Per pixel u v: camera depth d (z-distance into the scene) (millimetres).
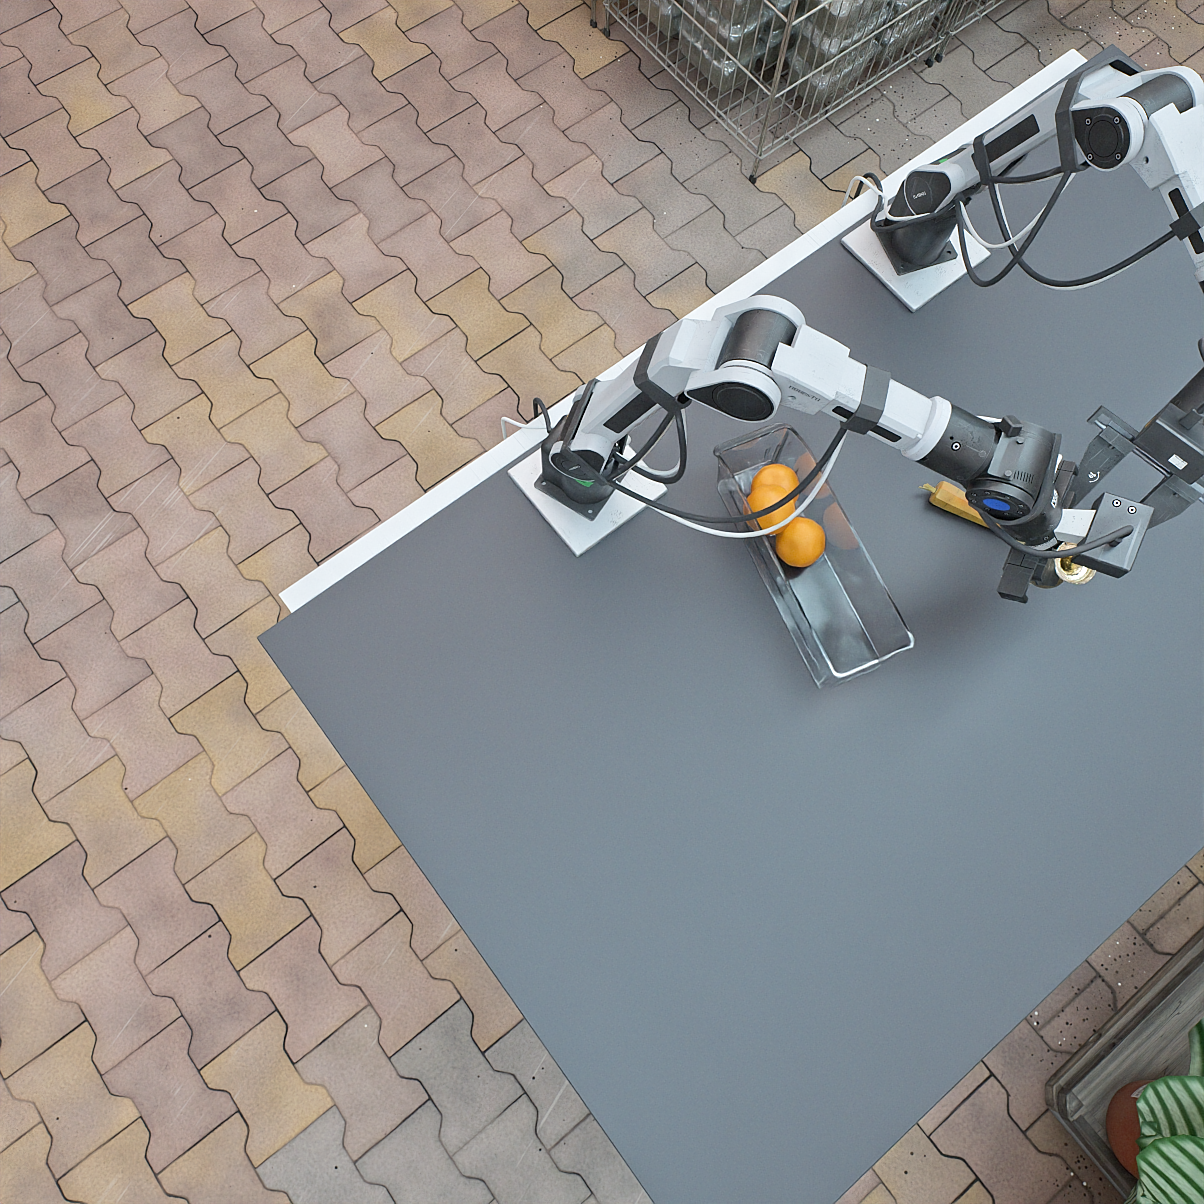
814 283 1309
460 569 1174
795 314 831
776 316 825
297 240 2305
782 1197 970
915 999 1029
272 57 2477
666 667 1139
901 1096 1000
